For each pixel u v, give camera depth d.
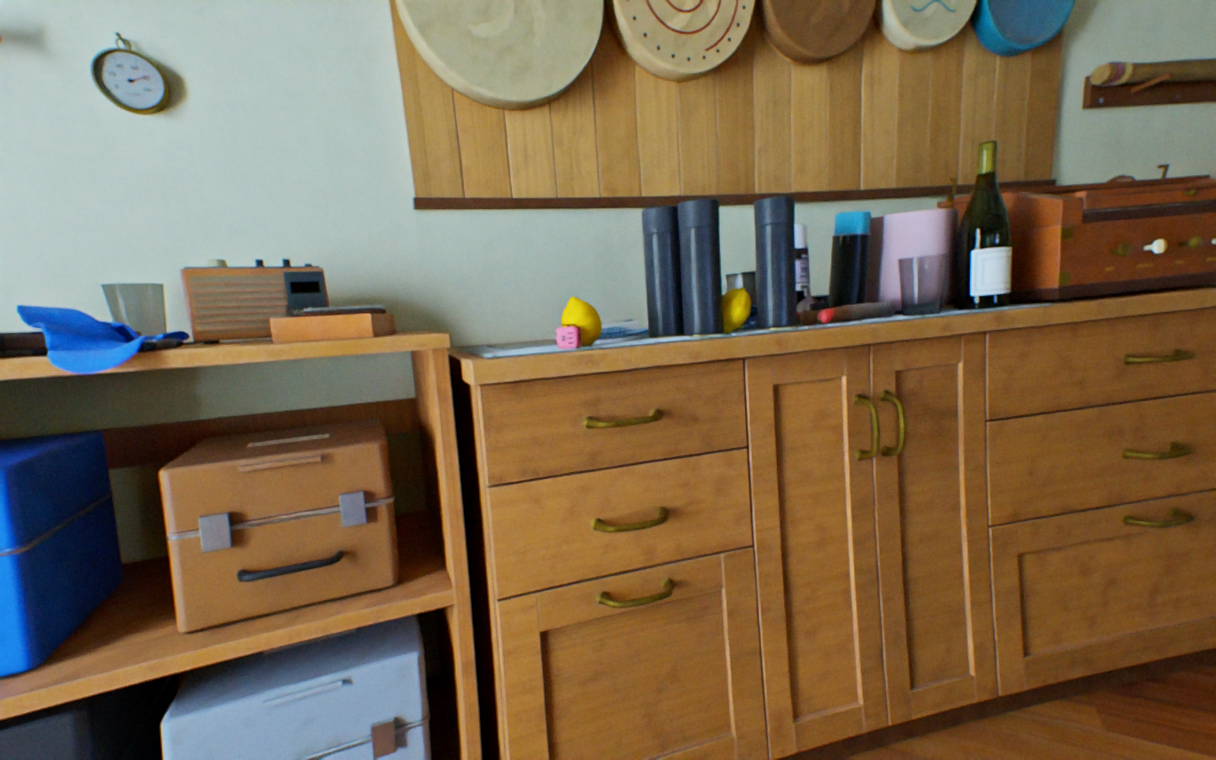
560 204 1.478
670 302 1.124
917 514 1.262
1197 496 1.473
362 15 1.346
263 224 1.316
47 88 1.207
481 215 1.449
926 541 1.274
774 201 1.110
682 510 1.089
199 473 0.940
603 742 1.085
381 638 1.119
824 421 1.177
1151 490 1.432
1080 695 1.483
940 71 1.791
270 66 1.302
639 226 1.573
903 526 1.254
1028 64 1.878
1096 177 2.019
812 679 1.213
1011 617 1.344
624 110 1.518
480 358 0.974
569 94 1.473
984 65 1.833
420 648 1.075
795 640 1.195
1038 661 1.373
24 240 1.212
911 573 1.268
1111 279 1.368
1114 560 1.429
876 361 1.192
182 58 1.260
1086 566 1.406
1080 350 1.342
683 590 1.103
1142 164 2.067
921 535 1.269
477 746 1.049
